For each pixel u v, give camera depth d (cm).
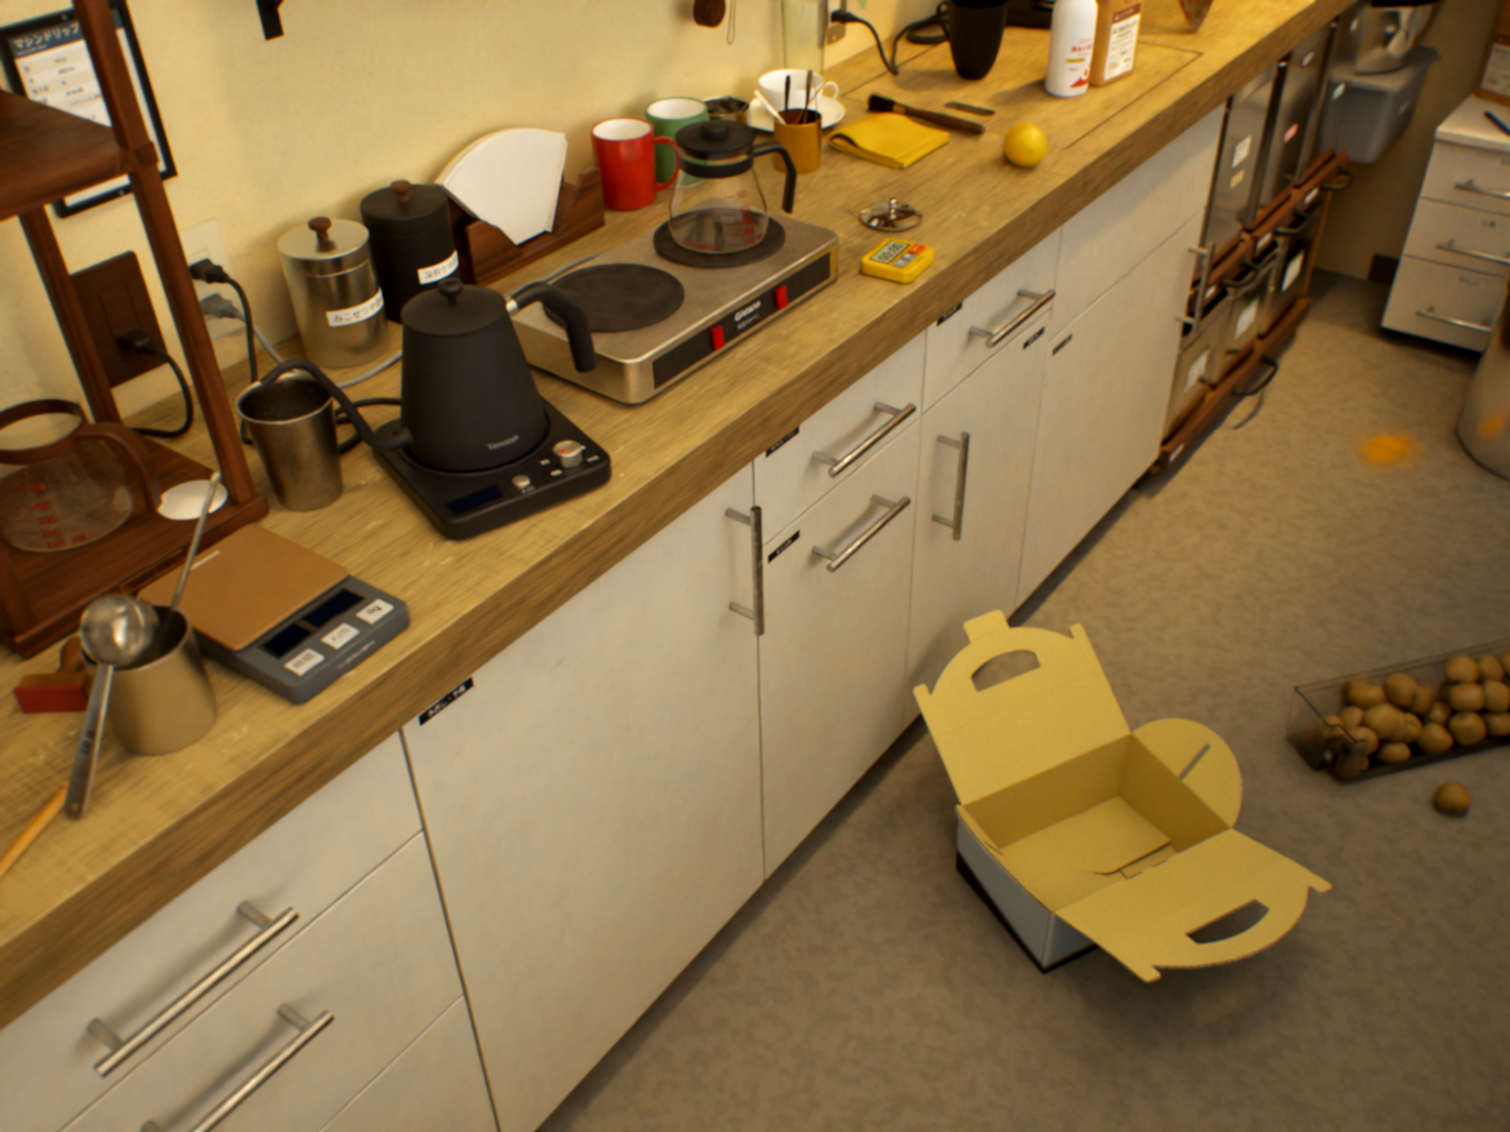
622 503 127.7
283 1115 123.3
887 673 198.5
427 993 134.4
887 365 164.4
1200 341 264.4
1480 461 279.1
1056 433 218.8
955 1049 179.7
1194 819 197.3
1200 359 268.7
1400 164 324.7
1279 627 242.7
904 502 172.2
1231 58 215.9
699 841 169.6
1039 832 207.1
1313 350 316.8
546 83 170.2
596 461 127.6
